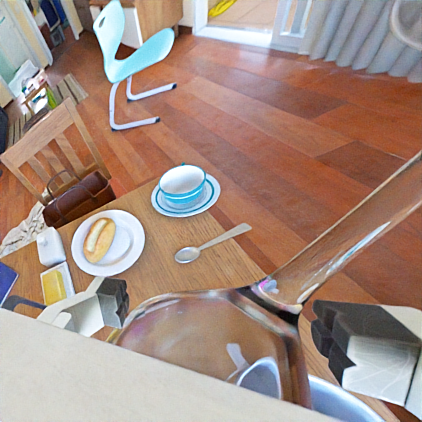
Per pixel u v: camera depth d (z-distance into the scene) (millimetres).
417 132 749
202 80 1529
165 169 1343
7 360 52
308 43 1090
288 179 915
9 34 6316
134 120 1791
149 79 1955
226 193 1044
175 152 1360
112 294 82
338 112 923
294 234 816
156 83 1857
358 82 933
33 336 58
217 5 1813
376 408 203
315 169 875
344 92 947
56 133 837
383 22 802
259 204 936
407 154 738
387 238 675
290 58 1189
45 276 509
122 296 89
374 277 654
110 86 2365
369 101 876
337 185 809
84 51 3577
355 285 669
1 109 4174
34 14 5445
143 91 1920
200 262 355
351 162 818
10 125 4161
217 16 1792
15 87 5784
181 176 418
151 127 1617
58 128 823
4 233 2205
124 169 1572
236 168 1074
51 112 780
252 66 1321
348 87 947
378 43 845
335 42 961
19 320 68
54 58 4655
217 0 1846
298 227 819
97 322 87
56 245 536
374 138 810
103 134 1976
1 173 3099
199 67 1617
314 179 861
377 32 828
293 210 854
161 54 1310
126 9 1937
